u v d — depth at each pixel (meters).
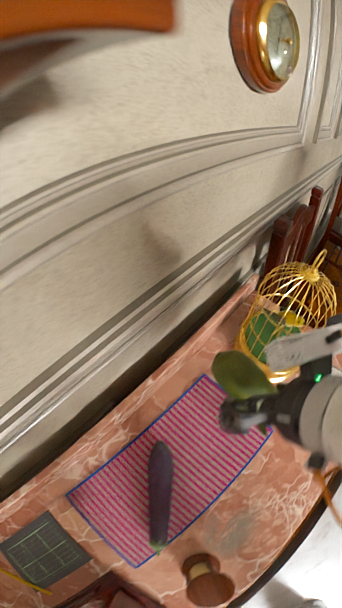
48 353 0.302
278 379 0.513
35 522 0.315
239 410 0.239
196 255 0.463
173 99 0.218
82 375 0.362
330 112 0.644
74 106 0.155
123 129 0.204
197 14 0.143
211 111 0.269
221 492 0.379
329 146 0.868
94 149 0.197
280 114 0.398
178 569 0.278
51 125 0.152
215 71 0.224
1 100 0.108
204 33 0.170
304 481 0.378
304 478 0.382
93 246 0.269
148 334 0.496
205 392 0.515
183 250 0.422
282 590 0.225
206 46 0.186
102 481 0.391
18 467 0.376
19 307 0.231
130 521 0.342
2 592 0.171
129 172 0.232
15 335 0.244
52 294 0.259
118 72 0.156
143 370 0.581
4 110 0.116
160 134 0.240
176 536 0.324
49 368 0.314
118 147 0.215
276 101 0.358
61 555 0.277
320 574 0.231
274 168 0.523
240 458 0.421
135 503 0.366
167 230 0.356
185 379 0.538
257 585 0.258
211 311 0.694
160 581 0.259
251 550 0.296
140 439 0.450
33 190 0.178
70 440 0.466
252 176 0.461
